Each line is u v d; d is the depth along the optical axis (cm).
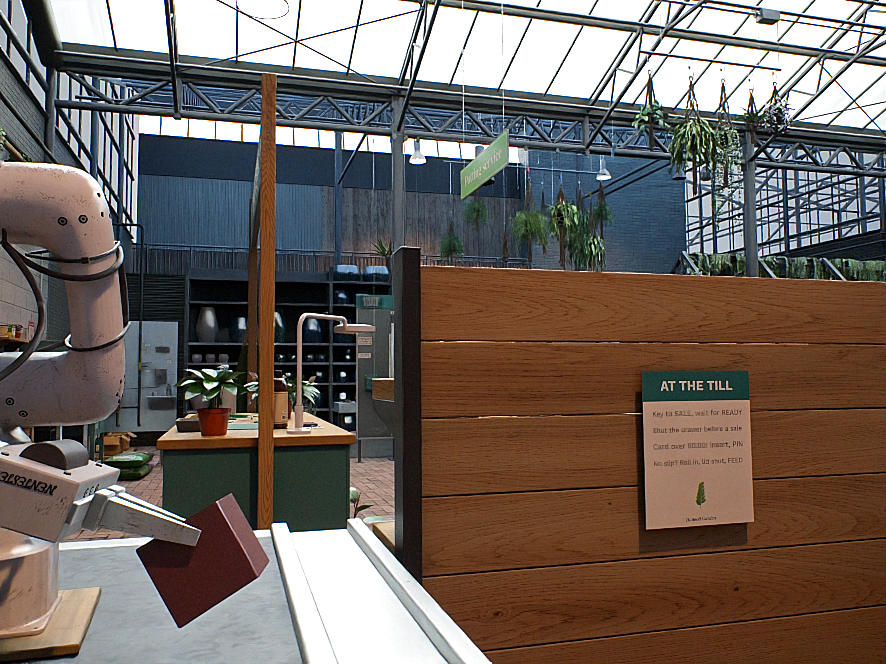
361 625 78.9
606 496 119.5
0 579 71.9
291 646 71.2
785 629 127.2
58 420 76.3
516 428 116.1
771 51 1023.9
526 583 114.8
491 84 1045.4
